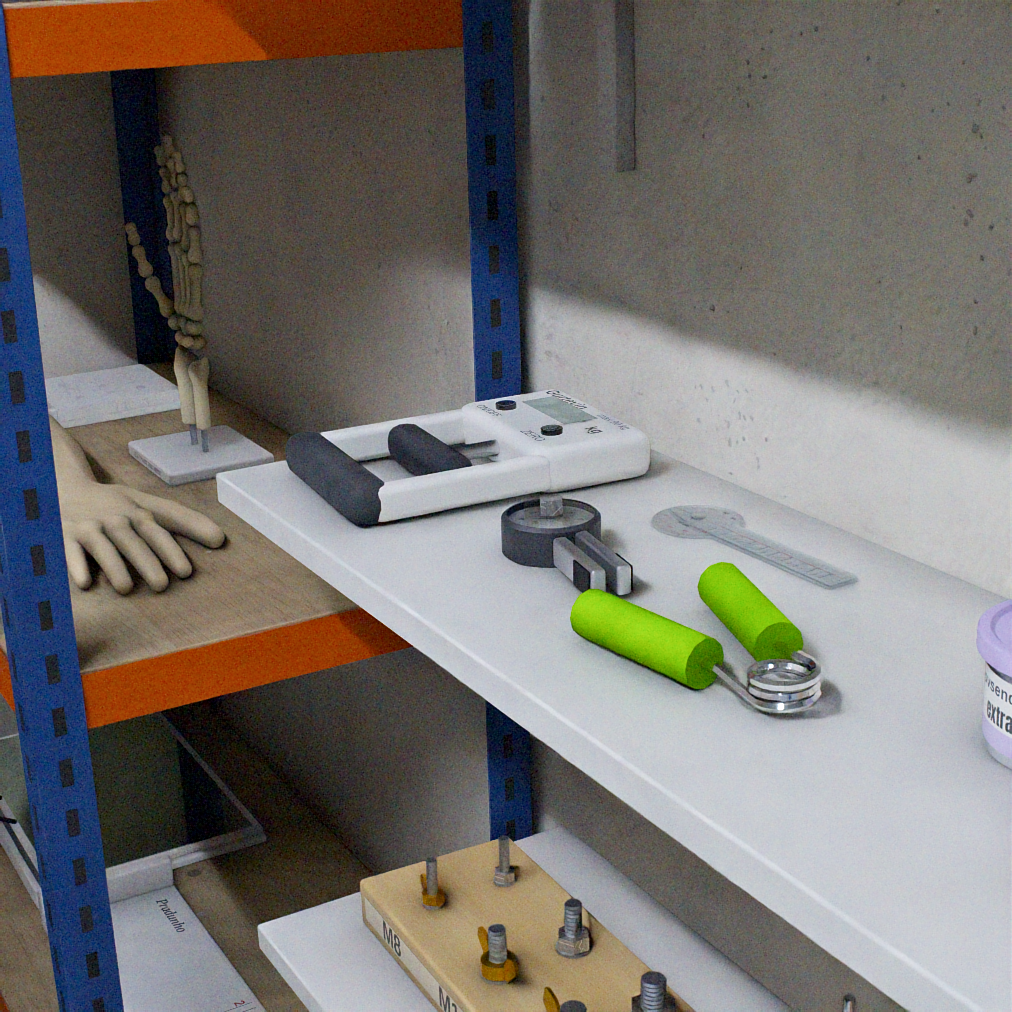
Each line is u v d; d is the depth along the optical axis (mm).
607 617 765
